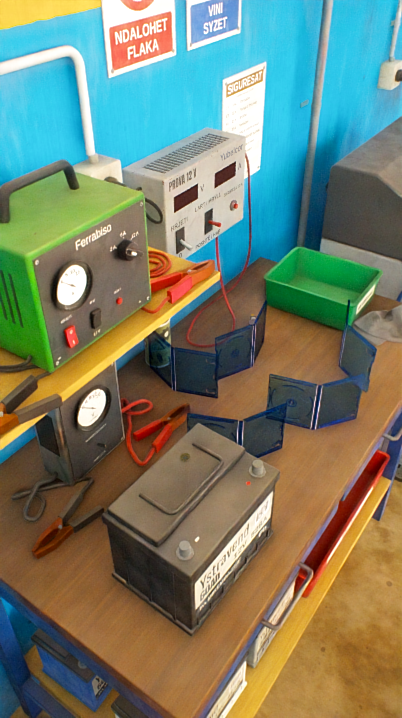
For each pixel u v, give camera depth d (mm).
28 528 1113
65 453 1123
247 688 1489
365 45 1950
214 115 1410
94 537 1096
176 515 904
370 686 1705
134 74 1150
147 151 1261
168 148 1294
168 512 900
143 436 1278
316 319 1591
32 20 931
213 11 1267
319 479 1193
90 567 1050
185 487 944
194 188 1255
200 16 1239
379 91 2191
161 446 1256
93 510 1117
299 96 1714
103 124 1131
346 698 1681
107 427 1204
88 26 1021
